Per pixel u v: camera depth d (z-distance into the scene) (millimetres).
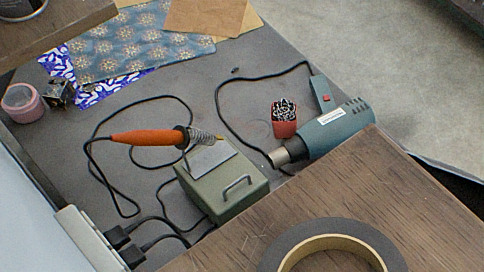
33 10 707
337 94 1397
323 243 429
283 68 1428
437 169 1057
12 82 1389
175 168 1189
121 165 1295
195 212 1248
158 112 1361
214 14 1496
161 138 1041
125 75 1405
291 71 1425
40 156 1300
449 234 447
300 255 430
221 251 436
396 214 453
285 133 1318
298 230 423
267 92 1395
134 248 896
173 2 1509
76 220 885
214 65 1427
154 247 1210
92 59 1423
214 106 1373
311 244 425
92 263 854
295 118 1295
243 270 430
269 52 1450
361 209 455
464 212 456
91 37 1452
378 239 421
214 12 1499
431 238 445
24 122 1329
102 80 1397
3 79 809
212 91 1392
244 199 1166
